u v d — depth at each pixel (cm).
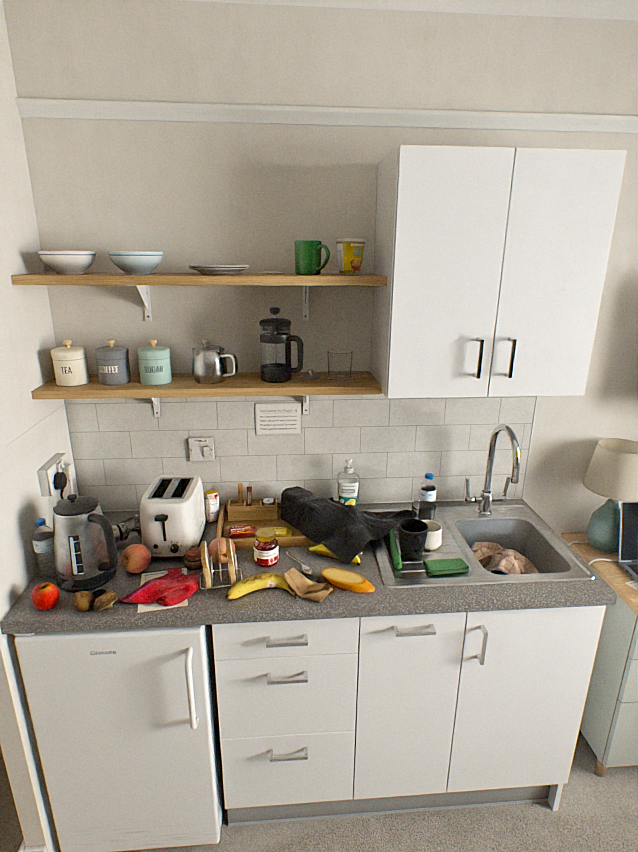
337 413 183.1
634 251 174.1
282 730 153.3
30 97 146.8
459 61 152.4
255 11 144.6
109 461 182.0
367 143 157.3
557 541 169.3
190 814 158.5
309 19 146.2
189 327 170.4
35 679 138.3
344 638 144.5
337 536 161.5
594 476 185.3
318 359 177.2
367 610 139.1
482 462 193.7
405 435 187.8
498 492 198.3
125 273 150.2
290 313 171.6
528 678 154.5
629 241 172.9
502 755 163.8
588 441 195.3
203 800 157.0
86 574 141.9
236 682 146.4
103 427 178.0
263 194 159.5
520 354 151.0
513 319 147.5
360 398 182.0
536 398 187.1
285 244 164.6
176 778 153.4
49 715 142.4
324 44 148.4
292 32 146.8
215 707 160.2
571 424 192.5
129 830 158.6
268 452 185.7
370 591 143.7
